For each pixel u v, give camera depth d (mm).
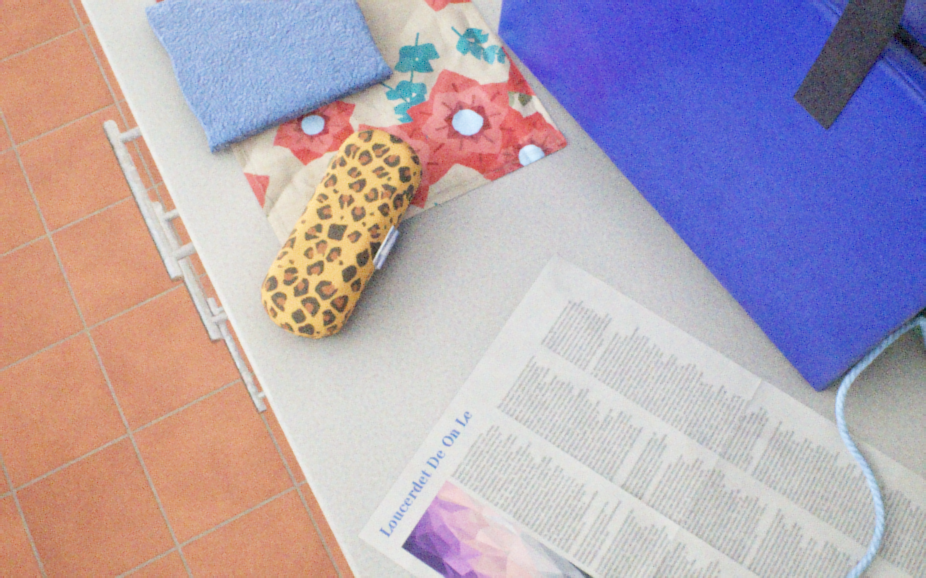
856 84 431
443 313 645
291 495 1477
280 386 620
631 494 601
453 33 737
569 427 617
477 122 705
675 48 539
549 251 667
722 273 641
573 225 676
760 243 580
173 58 696
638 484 604
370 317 642
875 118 436
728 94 521
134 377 1540
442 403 620
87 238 1635
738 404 628
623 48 585
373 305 645
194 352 1562
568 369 633
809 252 541
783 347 628
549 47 667
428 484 599
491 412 619
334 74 696
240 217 667
